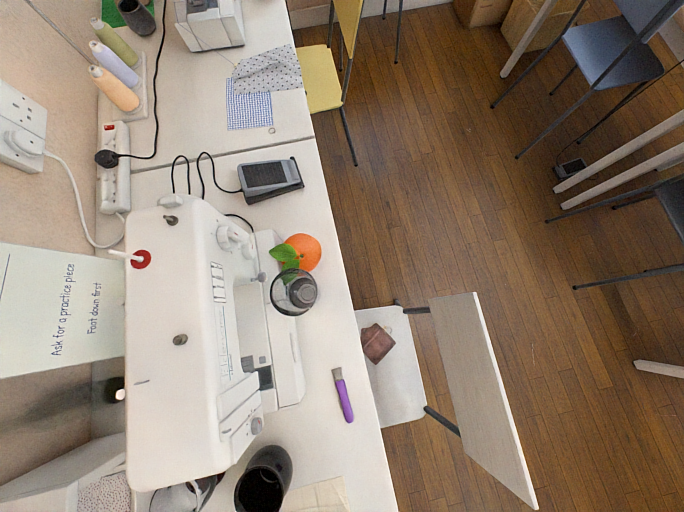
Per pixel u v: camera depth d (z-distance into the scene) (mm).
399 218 1441
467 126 1588
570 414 1195
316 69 1126
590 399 1210
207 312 324
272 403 472
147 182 684
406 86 1666
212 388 300
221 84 762
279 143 719
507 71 1620
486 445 514
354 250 1397
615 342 1272
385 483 515
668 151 953
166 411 292
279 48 793
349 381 561
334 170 1518
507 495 1120
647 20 864
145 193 676
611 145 1548
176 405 293
